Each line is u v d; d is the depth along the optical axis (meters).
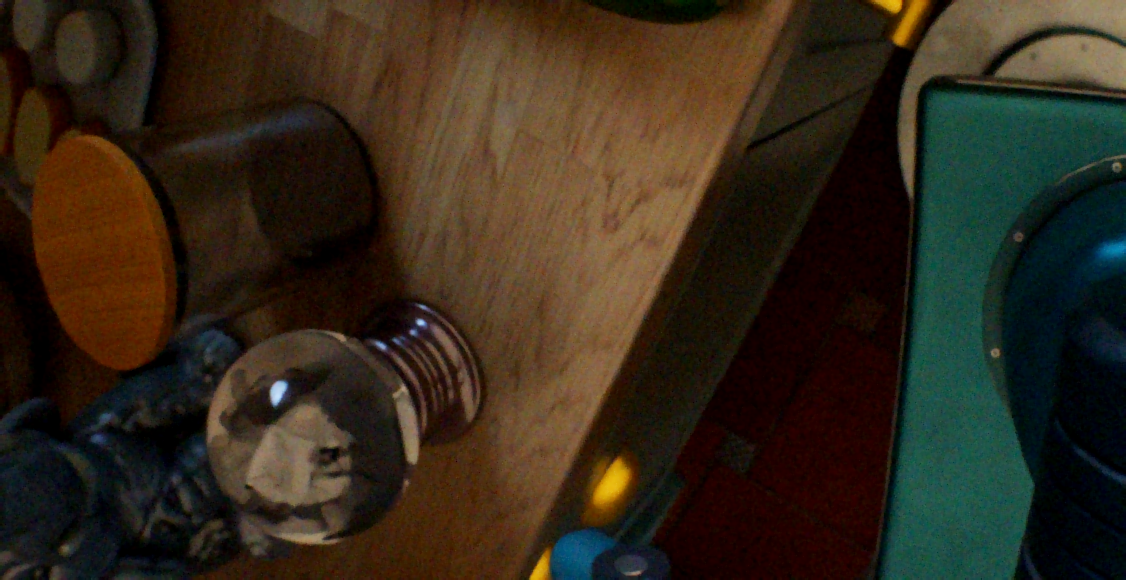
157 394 0.504
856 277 1.277
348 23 0.439
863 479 1.359
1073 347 0.244
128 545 0.461
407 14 0.422
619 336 0.422
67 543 0.380
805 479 1.404
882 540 0.507
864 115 1.205
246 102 0.485
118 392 0.497
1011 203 0.421
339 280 0.490
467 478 0.490
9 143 0.581
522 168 0.419
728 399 1.425
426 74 0.427
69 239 0.359
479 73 0.415
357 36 0.439
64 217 0.357
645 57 0.377
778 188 0.827
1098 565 0.230
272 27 0.462
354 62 0.444
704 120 0.374
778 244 1.088
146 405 0.497
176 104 0.512
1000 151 0.417
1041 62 0.954
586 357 0.433
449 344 0.458
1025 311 0.365
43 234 0.369
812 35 0.545
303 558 0.580
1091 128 0.392
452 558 0.514
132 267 0.342
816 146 0.851
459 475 0.492
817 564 1.437
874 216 1.240
